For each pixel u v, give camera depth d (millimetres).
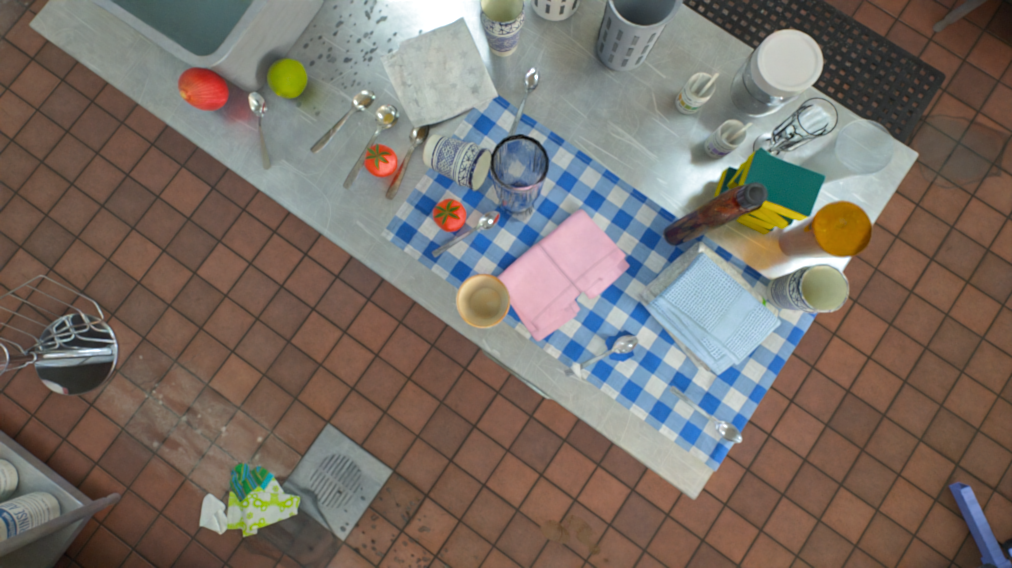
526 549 1583
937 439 1613
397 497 1601
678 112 792
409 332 1655
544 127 790
